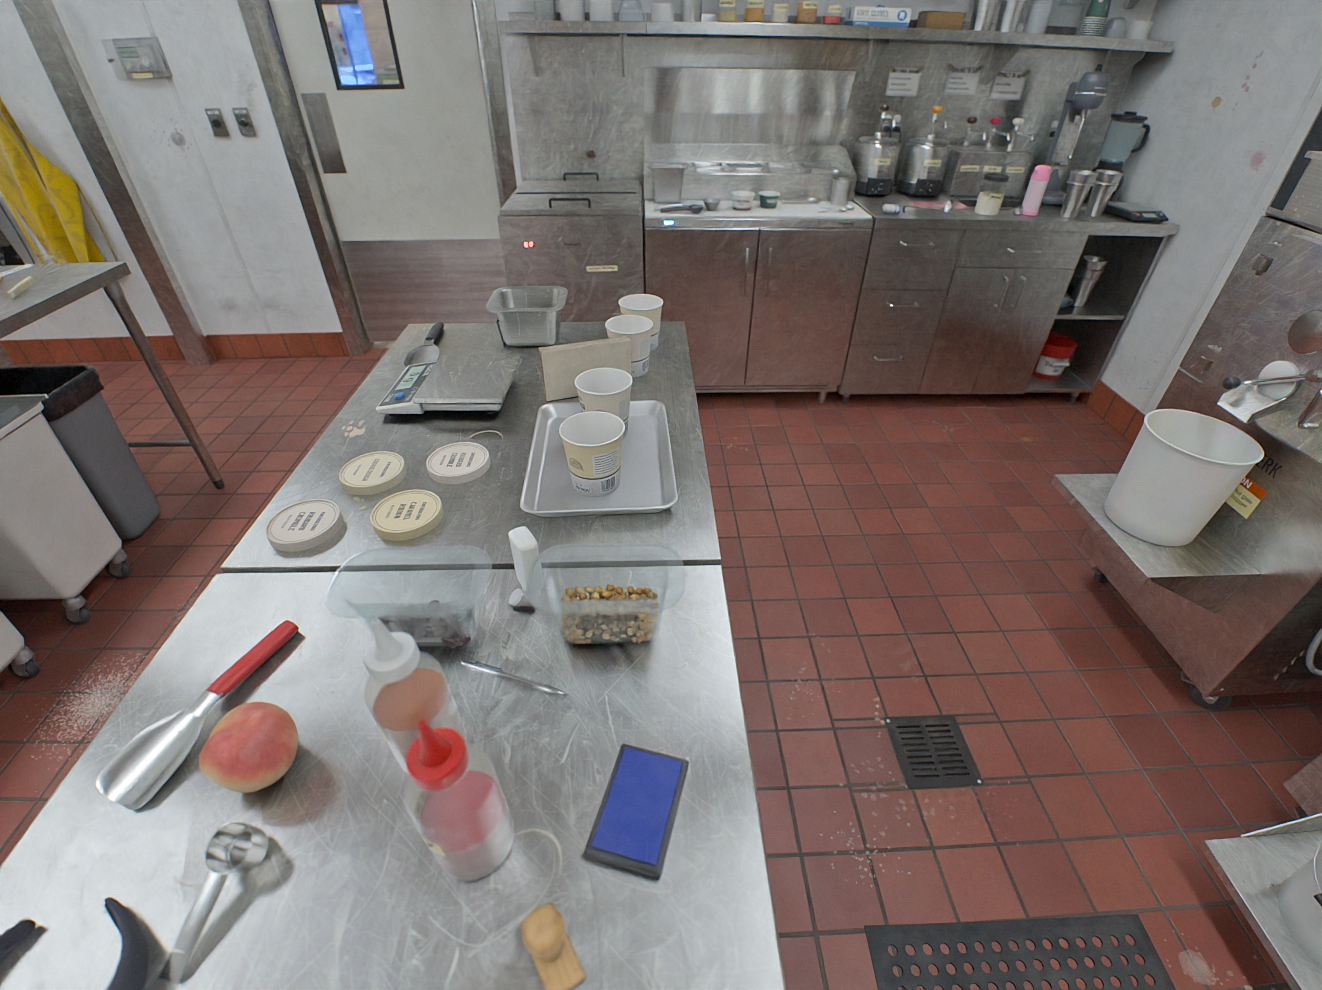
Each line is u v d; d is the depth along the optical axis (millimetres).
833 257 2521
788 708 1670
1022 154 2682
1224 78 2248
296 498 930
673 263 2514
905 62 2658
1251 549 1422
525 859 526
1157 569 1409
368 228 3123
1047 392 3182
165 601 1950
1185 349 2484
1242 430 1440
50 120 2650
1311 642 1342
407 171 2964
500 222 2403
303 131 2827
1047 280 2620
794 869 1342
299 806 558
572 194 2617
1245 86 2166
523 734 621
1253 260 1398
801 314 2673
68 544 1746
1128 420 2795
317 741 611
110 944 464
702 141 2793
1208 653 1540
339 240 3153
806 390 2964
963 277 2601
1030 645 1846
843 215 2450
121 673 1724
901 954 1207
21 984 439
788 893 1303
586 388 1064
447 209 3083
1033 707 1673
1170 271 2545
